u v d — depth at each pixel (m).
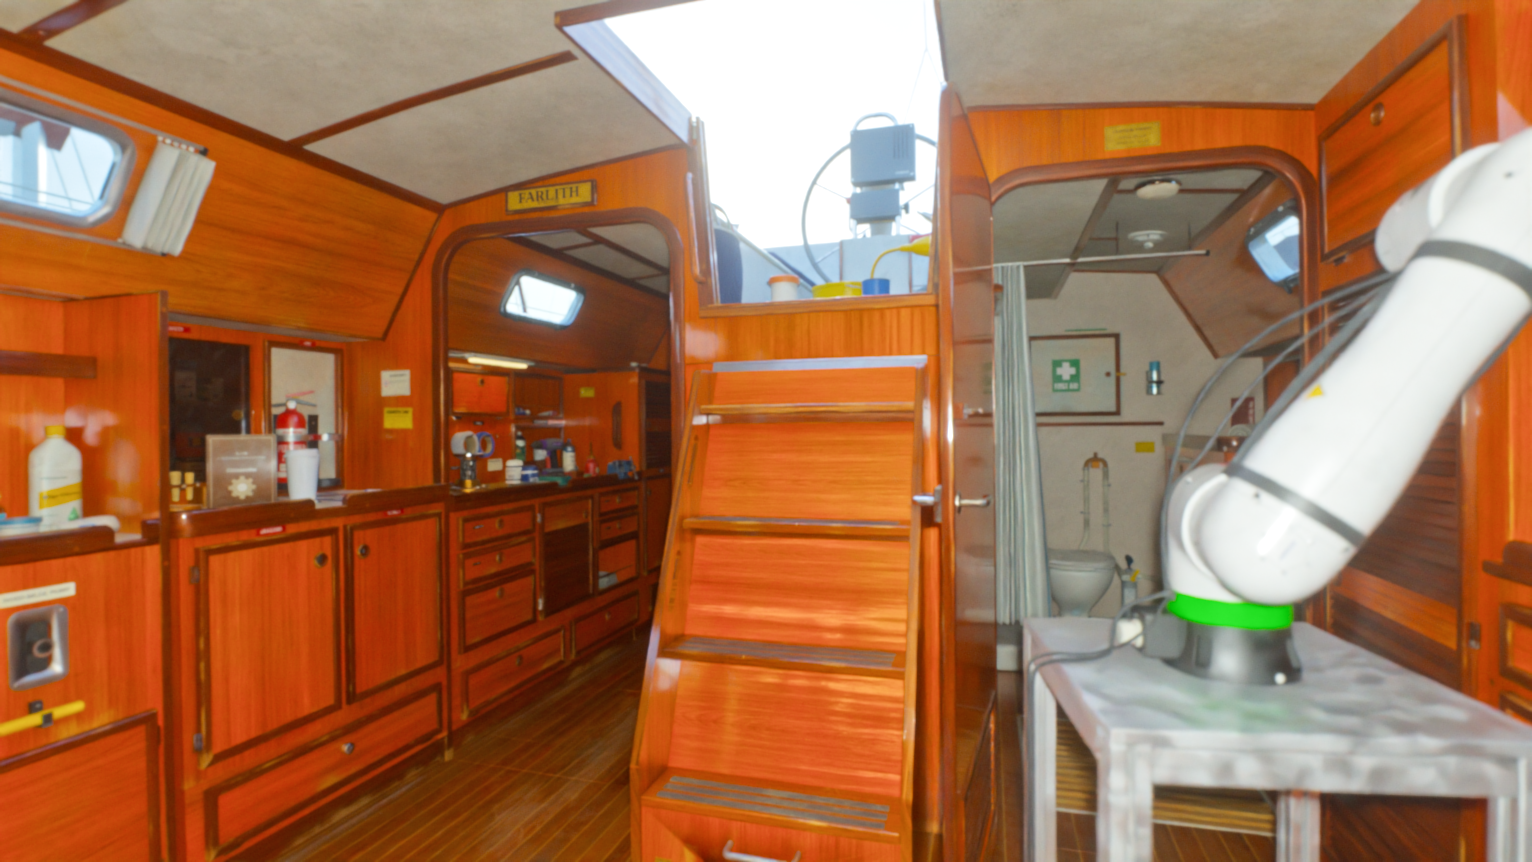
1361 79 1.479
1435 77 1.209
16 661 1.316
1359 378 0.674
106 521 1.552
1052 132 1.868
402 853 1.871
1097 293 3.631
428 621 2.313
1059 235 2.449
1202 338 3.494
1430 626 1.244
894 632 1.707
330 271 2.170
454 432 3.077
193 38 1.414
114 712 1.474
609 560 3.788
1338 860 1.563
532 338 3.225
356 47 1.518
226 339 2.124
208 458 1.813
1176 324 3.529
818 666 1.610
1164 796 2.134
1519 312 0.635
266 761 1.790
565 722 2.718
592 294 3.451
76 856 1.391
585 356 3.692
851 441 1.901
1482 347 0.642
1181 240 2.972
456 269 2.611
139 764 1.505
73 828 1.388
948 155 1.221
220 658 1.675
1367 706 0.763
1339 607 1.583
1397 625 1.354
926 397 1.846
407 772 2.280
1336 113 1.590
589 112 1.917
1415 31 1.285
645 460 3.788
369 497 2.088
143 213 1.610
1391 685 0.822
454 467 3.072
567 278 3.214
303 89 1.643
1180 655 0.884
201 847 1.635
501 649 2.681
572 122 1.962
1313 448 0.676
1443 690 0.803
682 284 2.155
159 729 1.540
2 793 1.285
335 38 1.478
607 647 3.498
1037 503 2.829
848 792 1.607
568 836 1.952
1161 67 1.629
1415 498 1.299
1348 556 0.683
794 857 1.481
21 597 1.329
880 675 1.571
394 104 1.754
